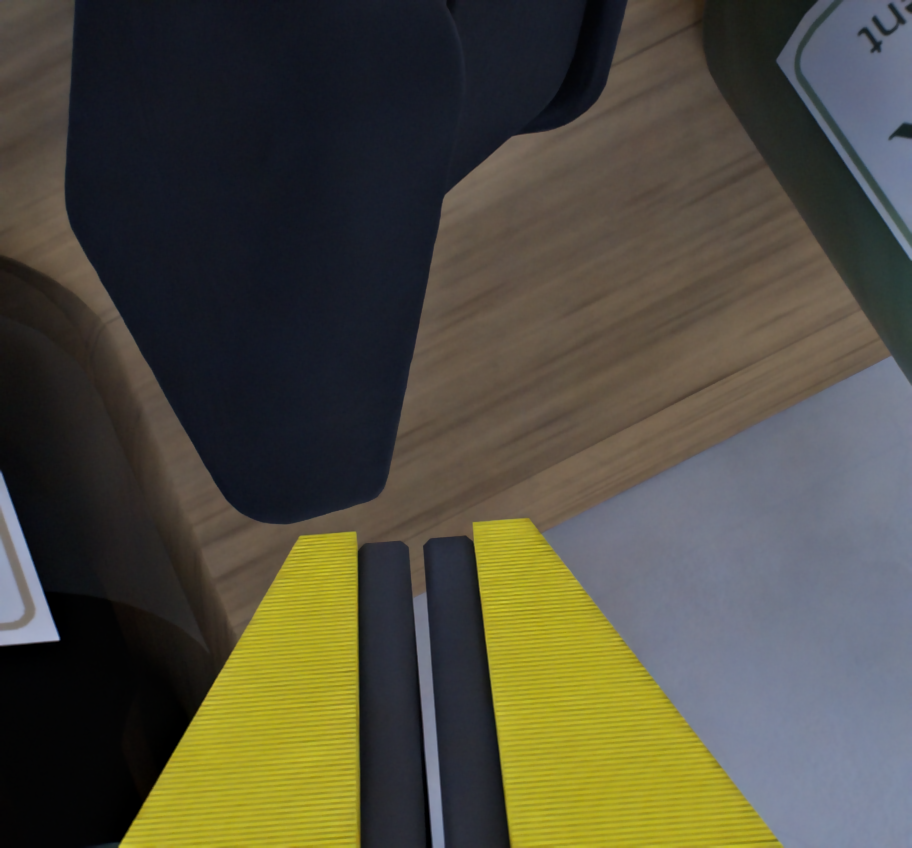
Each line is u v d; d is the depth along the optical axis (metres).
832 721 0.357
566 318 0.348
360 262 0.220
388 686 0.090
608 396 0.364
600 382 0.361
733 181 0.340
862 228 0.282
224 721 0.085
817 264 0.359
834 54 0.285
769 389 0.377
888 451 0.378
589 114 0.320
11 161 0.290
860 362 0.381
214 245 0.228
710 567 0.375
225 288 0.229
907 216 0.274
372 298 0.224
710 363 0.367
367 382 0.232
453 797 0.082
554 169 0.325
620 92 0.319
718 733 0.361
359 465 0.241
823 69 0.286
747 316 0.362
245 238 0.222
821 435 0.382
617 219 0.336
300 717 0.085
